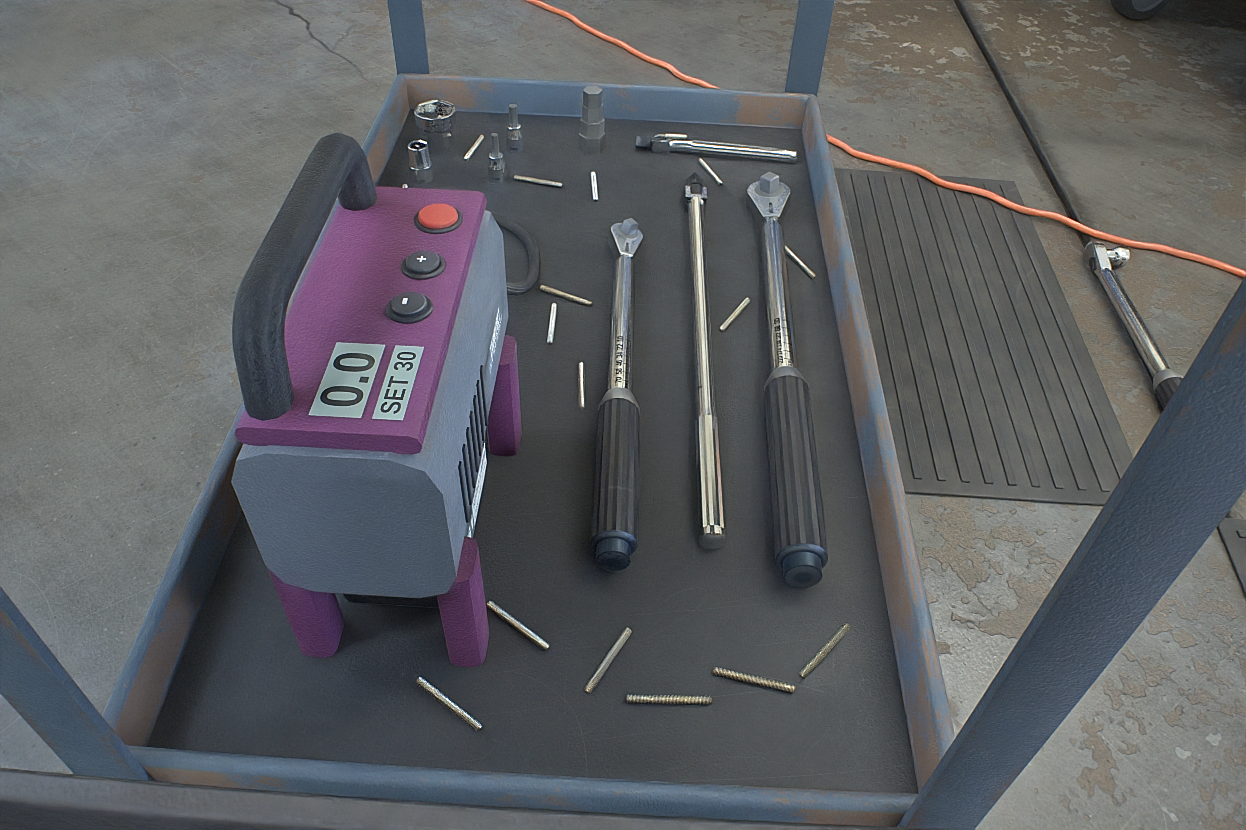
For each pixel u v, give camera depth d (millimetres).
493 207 898
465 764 515
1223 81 1492
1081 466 875
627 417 668
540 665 560
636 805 473
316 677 549
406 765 514
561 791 471
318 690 543
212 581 593
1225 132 1367
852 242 1113
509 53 1451
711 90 1004
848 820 476
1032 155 1289
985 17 1626
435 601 563
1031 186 1231
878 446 649
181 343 958
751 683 556
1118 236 1157
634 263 842
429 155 961
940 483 854
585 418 705
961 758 406
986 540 815
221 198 1146
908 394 936
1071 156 1293
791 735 534
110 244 1074
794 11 1606
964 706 704
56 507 805
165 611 537
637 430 670
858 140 1298
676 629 581
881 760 525
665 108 1018
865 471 677
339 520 452
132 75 1370
